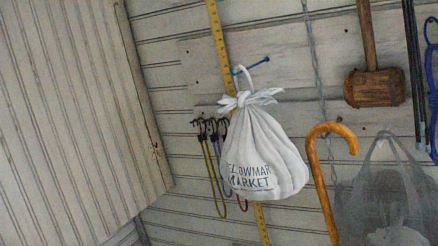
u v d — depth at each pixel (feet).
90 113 3.519
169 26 3.781
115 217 3.660
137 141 4.004
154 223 4.917
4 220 2.723
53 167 3.133
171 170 4.408
